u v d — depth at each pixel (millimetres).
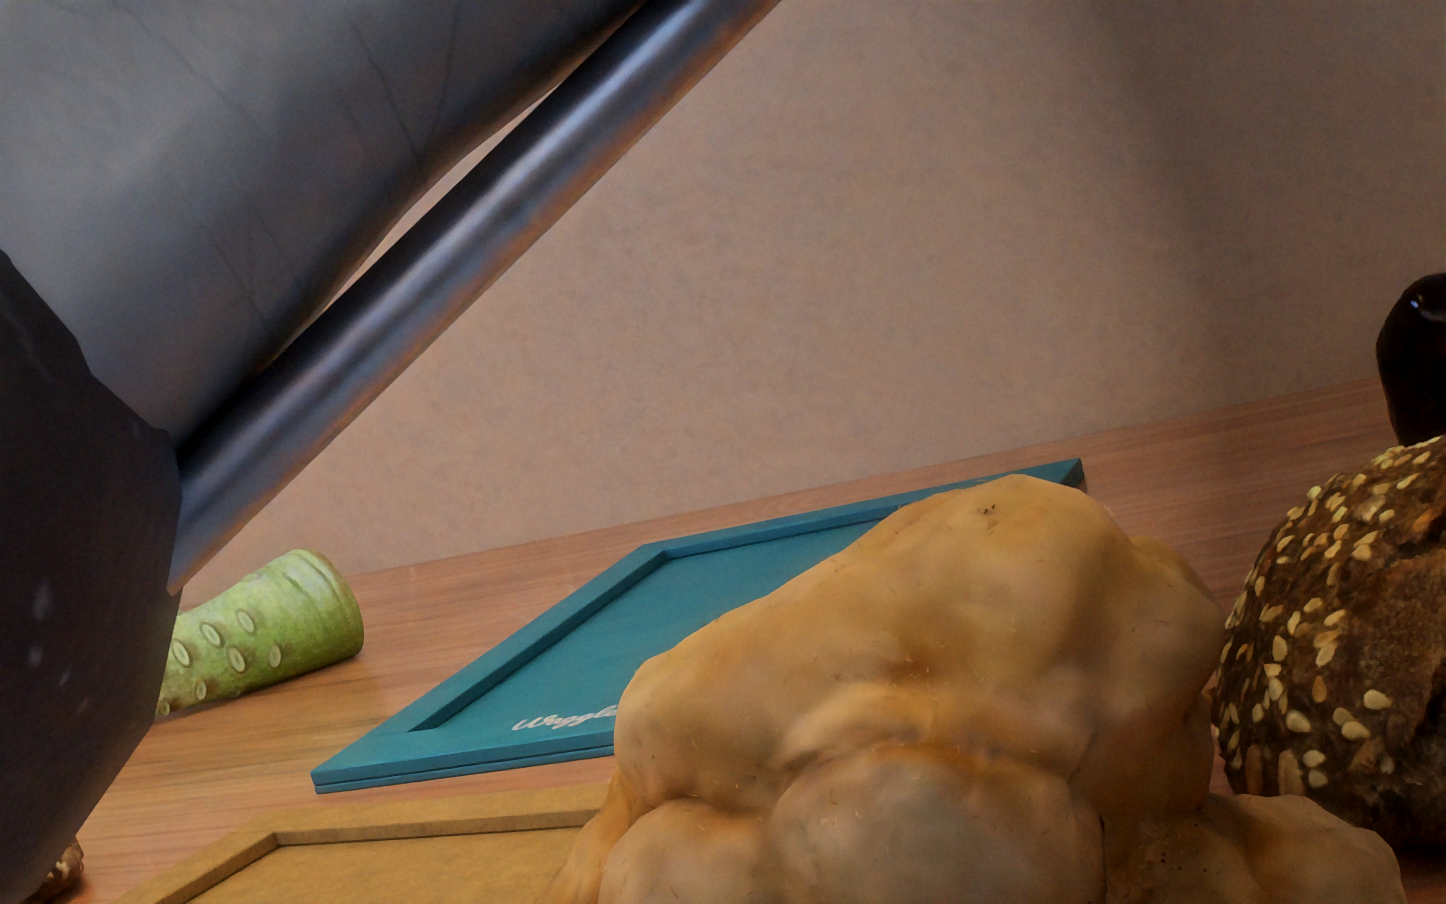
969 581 135
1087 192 580
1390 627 243
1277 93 539
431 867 376
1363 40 521
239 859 412
